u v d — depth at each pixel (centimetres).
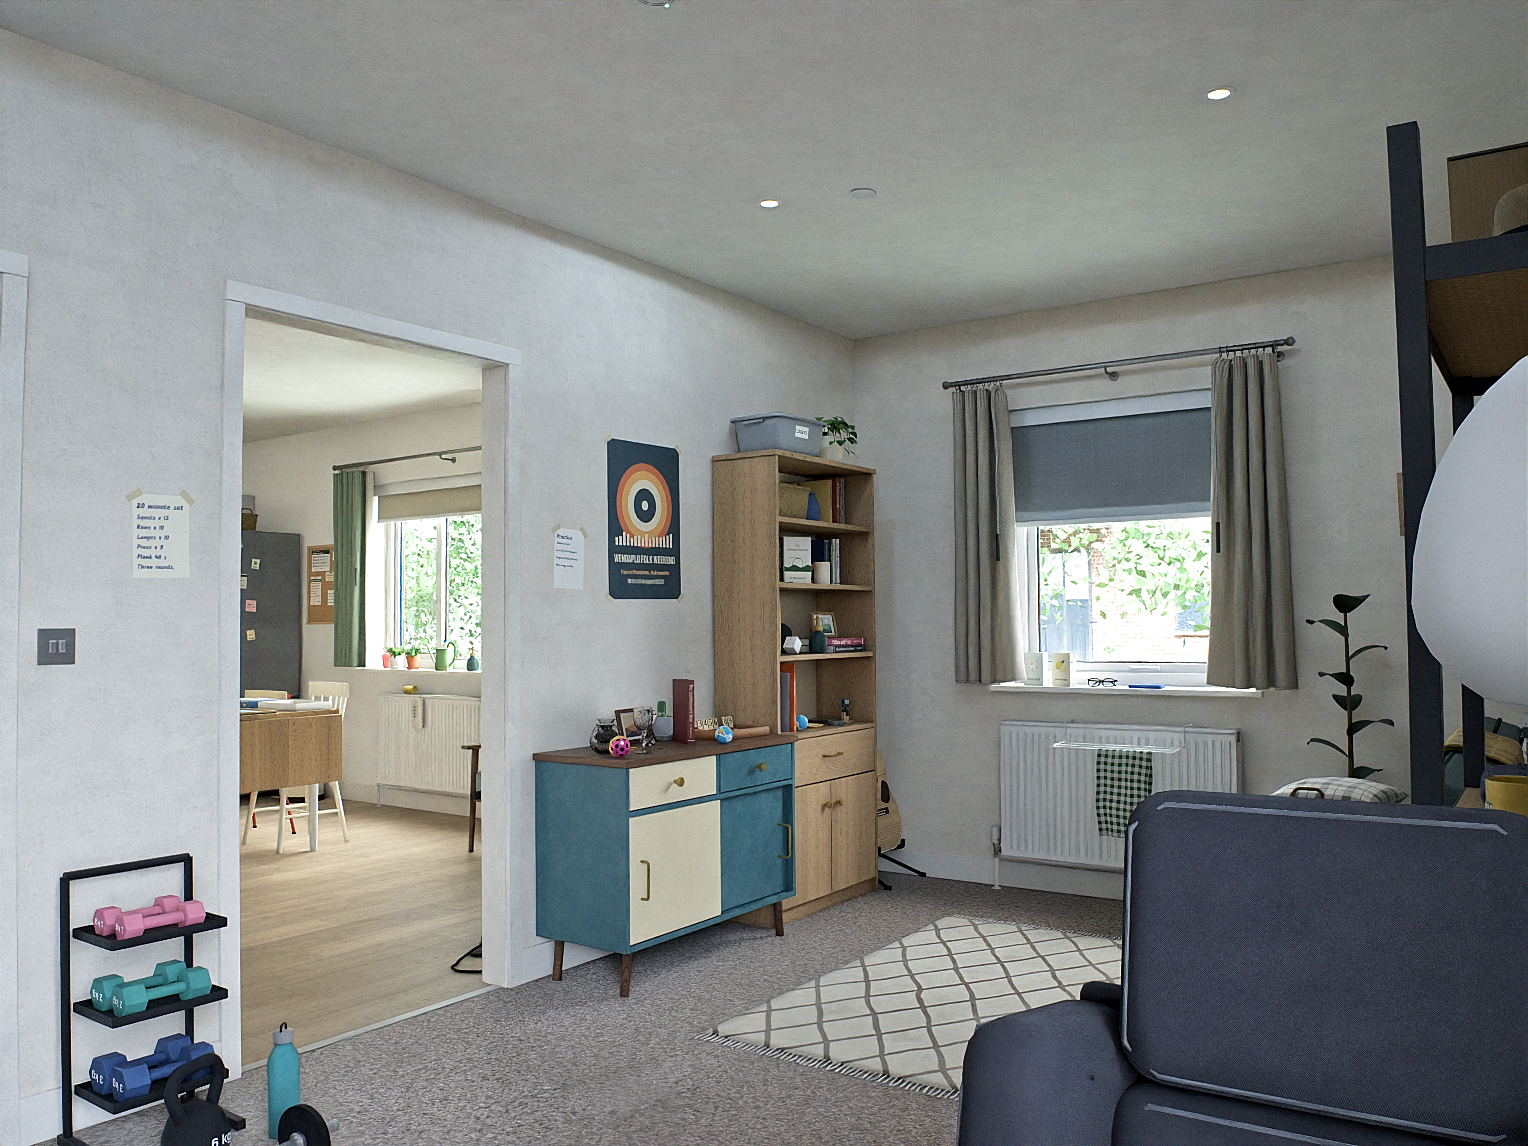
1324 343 458.1
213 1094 256.8
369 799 786.3
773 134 334.9
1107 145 343.0
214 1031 300.3
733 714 471.5
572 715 413.2
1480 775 208.2
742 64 291.9
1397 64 289.5
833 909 487.0
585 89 304.8
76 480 276.8
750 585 468.6
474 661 757.6
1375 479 446.3
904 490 563.6
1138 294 501.4
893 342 569.4
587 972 400.3
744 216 403.5
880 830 540.3
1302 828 78.0
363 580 781.5
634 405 445.6
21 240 267.3
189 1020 284.9
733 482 475.0
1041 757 506.5
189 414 300.8
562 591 411.1
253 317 325.6
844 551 532.8
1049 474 530.2
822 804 484.1
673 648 460.2
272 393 700.1
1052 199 388.0
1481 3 258.8
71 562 275.3
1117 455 512.7
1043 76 298.8
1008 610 513.2
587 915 378.9
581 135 334.1
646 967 406.0
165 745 292.9
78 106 278.5
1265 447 464.9
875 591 571.0
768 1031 339.1
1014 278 478.8
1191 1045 79.5
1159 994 81.3
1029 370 529.0
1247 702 471.0
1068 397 518.2
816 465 496.7
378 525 807.6
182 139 300.5
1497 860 71.0
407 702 748.7
